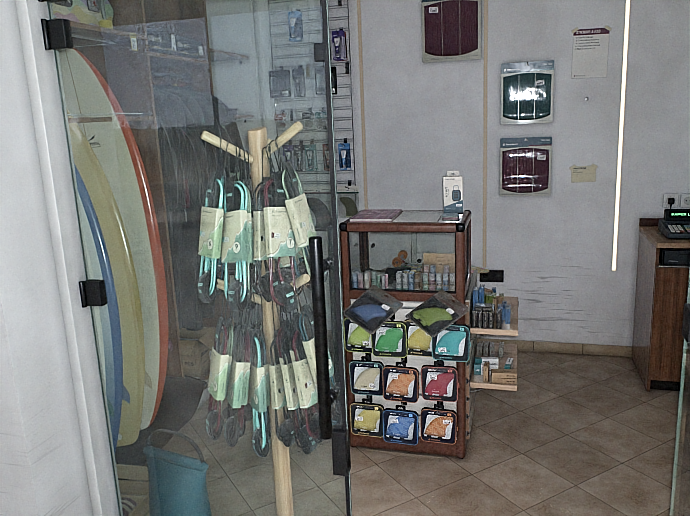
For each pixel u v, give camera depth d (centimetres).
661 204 395.6
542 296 429.0
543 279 426.3
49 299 197.5
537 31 392.6
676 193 391.8
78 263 204.4
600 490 276.3
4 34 178.5
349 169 437.5
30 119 188.5
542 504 268.3
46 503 197.7
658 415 340.5
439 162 427.6
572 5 384.0
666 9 370.9
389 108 428.6
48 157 190.9
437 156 427.1
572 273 420.1
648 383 368.3
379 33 419.2
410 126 427.5
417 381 292.5
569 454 306.1
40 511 195.3
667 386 369.4
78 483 212.1
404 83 422.1
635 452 305.3
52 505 200.3
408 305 296.3
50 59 190.7
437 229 283.5
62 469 204.5
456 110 416.8
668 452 304.0
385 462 306.4
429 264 299.4
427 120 423.5
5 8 178.7
